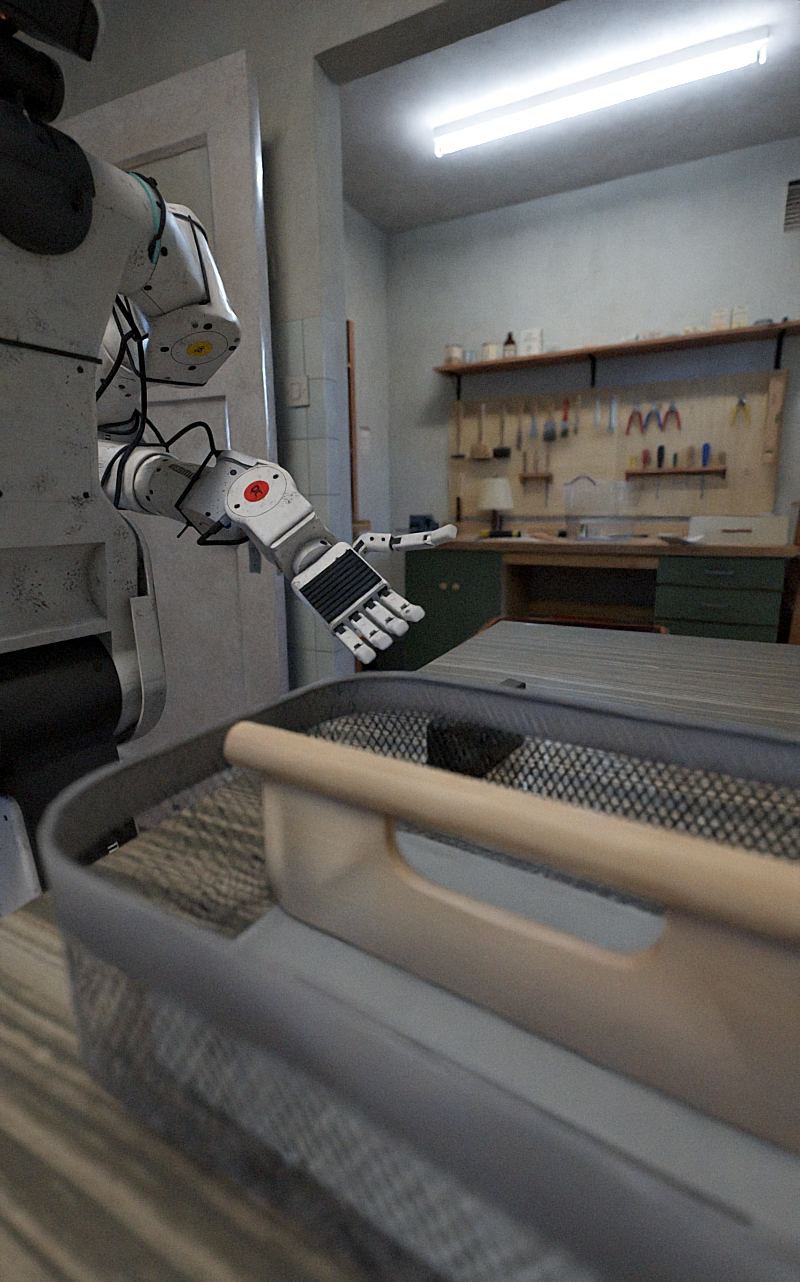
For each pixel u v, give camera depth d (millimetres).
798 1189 210
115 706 606
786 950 209
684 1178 214
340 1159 221
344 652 1789
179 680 1766
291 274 1579
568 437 3246
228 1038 270
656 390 3019
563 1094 244
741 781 517
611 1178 113
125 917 191
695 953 225
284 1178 184
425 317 3517
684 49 2116
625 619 3256
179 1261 193
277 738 326
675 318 2951
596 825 237
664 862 220
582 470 3243
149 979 191
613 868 228
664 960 232
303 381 1610
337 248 1599
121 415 813
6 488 490
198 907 360
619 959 247
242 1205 208
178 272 599
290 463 1686
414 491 3743
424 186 3002
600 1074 252
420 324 3538
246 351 1451
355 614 605
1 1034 276
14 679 528
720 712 685
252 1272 190
